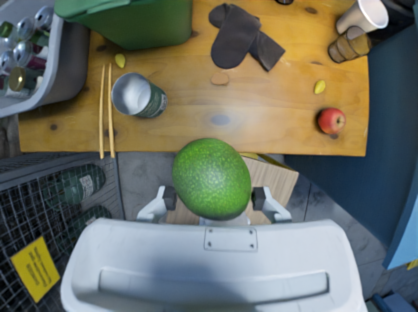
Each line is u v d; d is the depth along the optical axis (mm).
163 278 89
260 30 331
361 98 347
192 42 347
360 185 449
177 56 355
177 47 350
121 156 1297
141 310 68
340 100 353
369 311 1344
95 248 98
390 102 323
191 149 133
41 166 582
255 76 356
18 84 253
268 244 102
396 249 261
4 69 254
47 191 899
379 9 214
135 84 320
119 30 250
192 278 87
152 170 1306
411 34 209
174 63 358
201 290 83
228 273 89
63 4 156
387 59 307
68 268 81
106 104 381
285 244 101
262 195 147
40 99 239
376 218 360
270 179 573
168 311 70
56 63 231
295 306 70
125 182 1336
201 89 367
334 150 377
